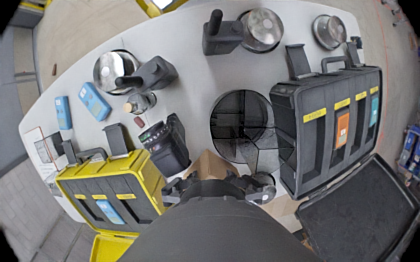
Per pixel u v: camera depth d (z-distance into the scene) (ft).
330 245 0.628
